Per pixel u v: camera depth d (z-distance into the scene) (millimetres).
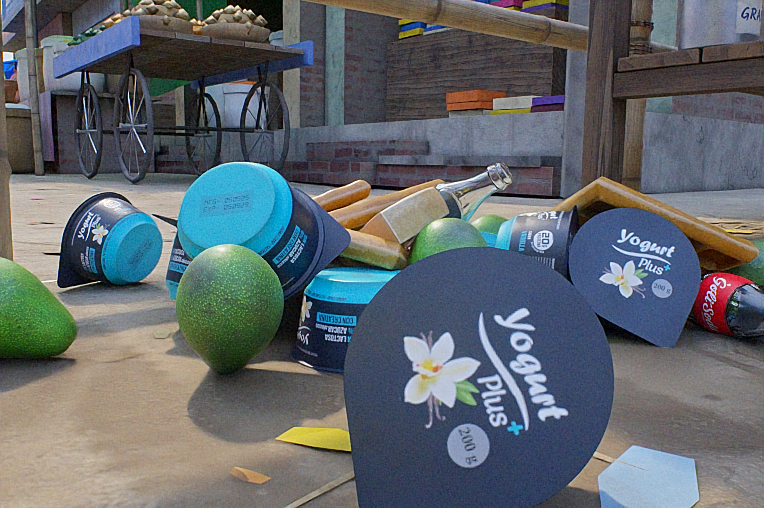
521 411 248
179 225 446
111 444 322
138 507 264
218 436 334
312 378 426
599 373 246
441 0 1163
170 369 440
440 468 248
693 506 268
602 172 1087
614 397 398
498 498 240
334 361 439
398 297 276
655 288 525
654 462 305
